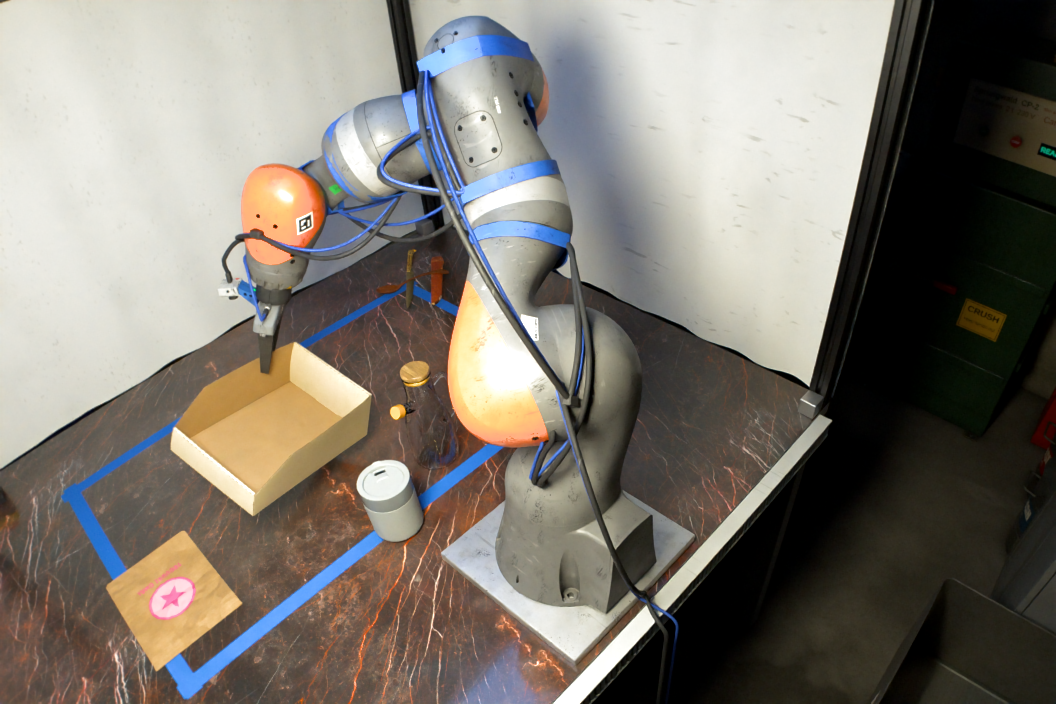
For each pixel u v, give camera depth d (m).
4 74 0.964
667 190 1.346
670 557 1.085
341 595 1.059
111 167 1.184
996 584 1.977
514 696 0.942
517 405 0.763
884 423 2.650
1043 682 1.410
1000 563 2.164
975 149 1.952
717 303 1.432
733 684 1.902
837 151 1.056
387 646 0.996
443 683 0.955
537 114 0.869
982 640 1.472
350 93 1.534
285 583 1.074
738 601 2.096
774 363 1.430
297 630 1.013
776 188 1.169
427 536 1.141
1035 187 1.902
